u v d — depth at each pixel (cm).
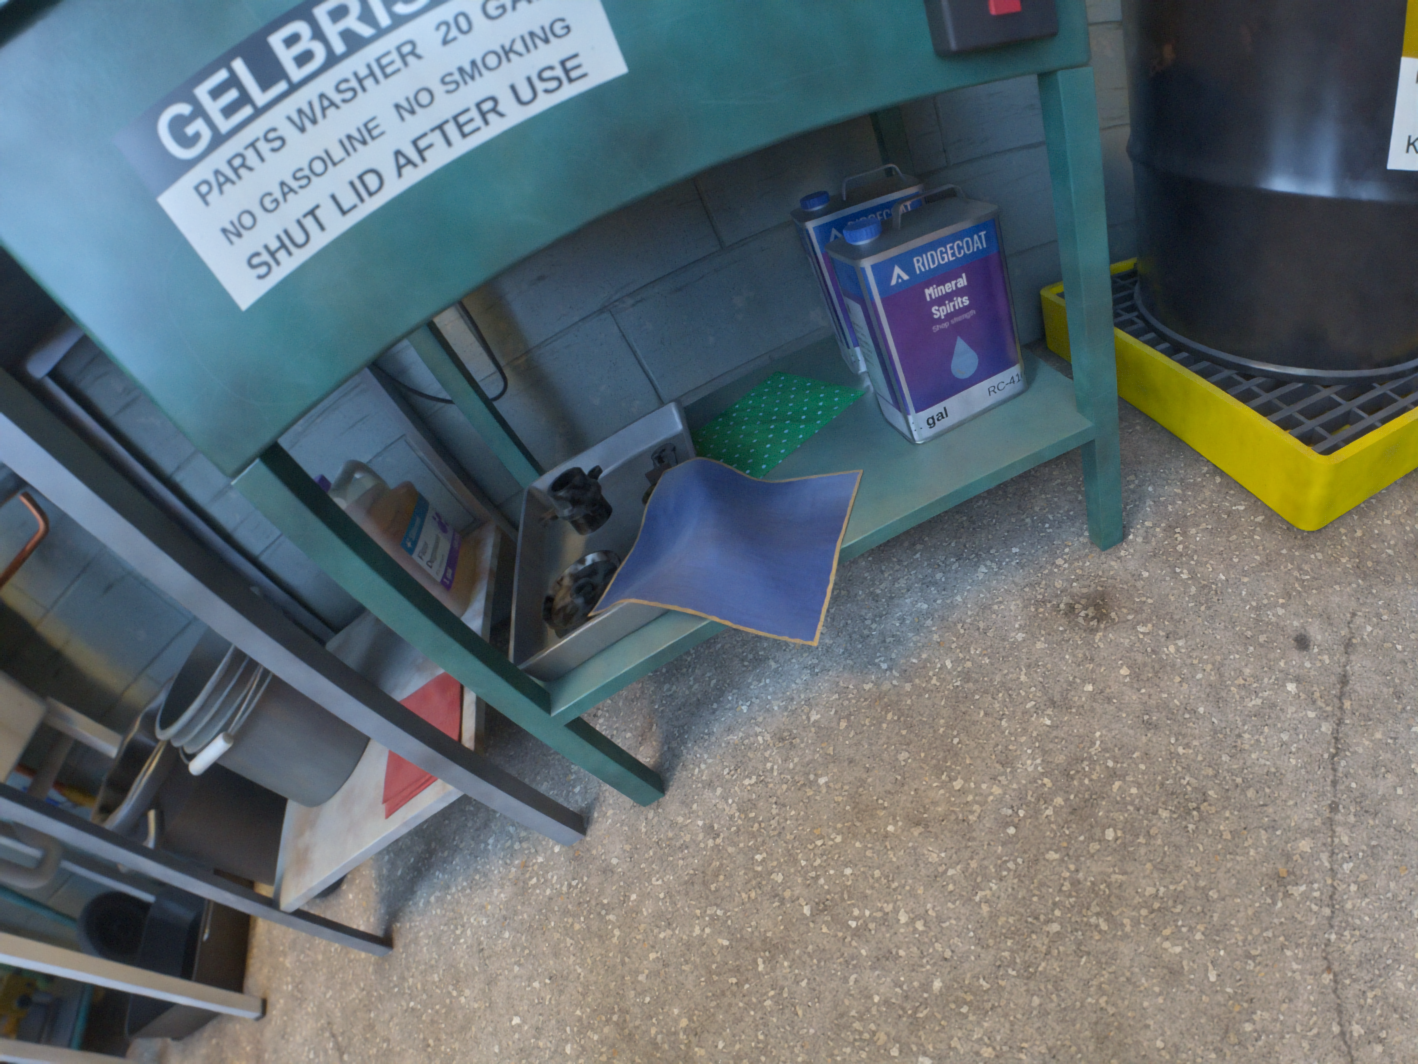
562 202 29.7
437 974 61.3
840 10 29.5
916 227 56.0
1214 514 89.1
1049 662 78.3
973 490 67.6
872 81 34.2
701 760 76.9
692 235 78.7
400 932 65.2
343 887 70.5
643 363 88.3
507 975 61.1
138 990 37.6
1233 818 63.4
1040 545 90.1
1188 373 89.4
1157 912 59.0
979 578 88.1
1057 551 89.0
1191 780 66.7
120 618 49.0
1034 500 95.9
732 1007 57.8
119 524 20.4
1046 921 60.1
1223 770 66.7
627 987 59.7
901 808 69.6
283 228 19.4
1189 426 95.3
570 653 57.7
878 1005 56.9
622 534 71.7
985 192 97.1
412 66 18.6
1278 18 47.2
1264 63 52.2
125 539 21.1
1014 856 64.7
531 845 72.1
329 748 55.6
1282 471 81.3
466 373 65.4
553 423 85.7
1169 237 80.7
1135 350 96.5
